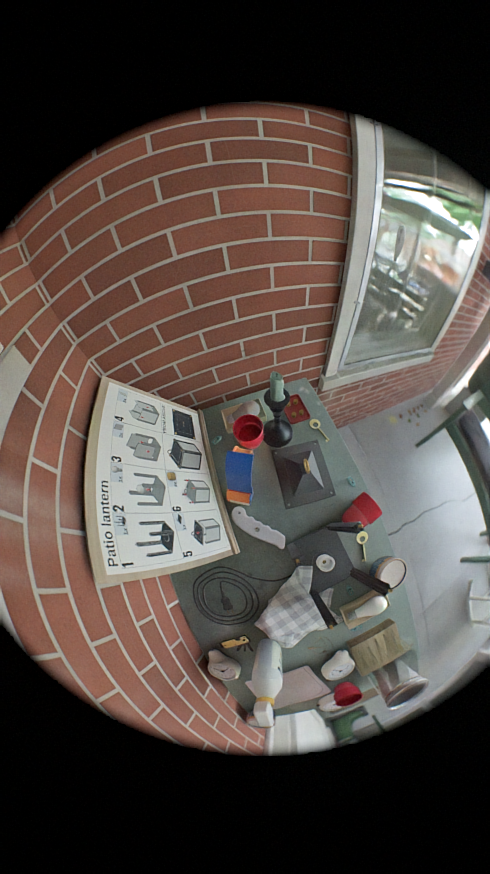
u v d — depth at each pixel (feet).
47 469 0.549
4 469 0.244
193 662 0.651
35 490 0.420
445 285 1.564
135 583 0.836
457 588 1.939
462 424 2.722
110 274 0.687
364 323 3.986
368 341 2.538
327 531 1.371
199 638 0.925
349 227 0.826
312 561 1.254
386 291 4.545
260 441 1.632
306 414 1.942
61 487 0.620
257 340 1.699
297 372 2.295
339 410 3.685
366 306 4.498
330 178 0.424
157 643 0.573
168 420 1.572
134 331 1.146
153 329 1.213
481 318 2.097
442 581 2.260
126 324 1.063
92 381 1.143
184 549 1.032
